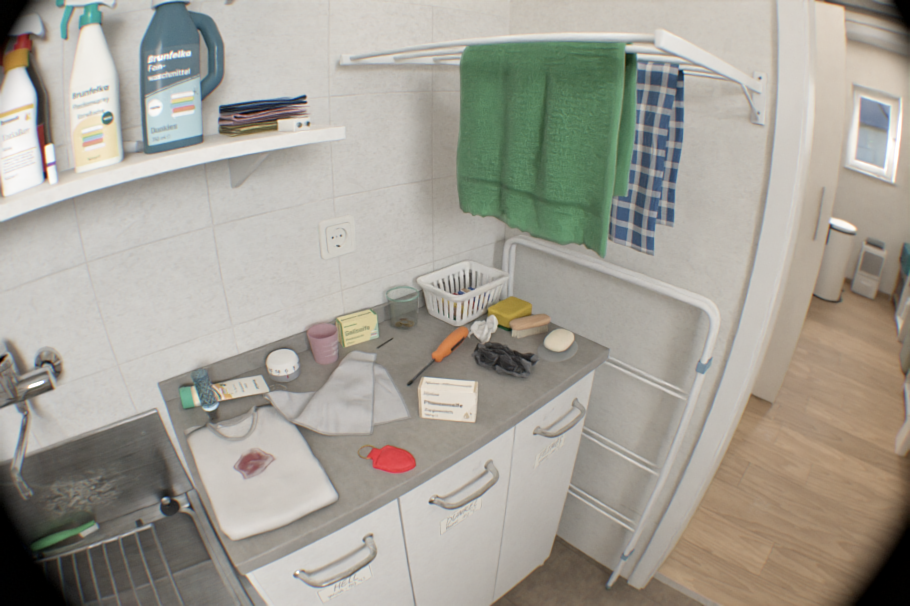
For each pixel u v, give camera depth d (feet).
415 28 2.847
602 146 1.746
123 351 2.136
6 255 1.471
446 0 2.923
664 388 3.012
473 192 2.337
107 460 2.102
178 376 2.413
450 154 3.427
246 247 2.561
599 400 3.784
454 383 2.390
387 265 3.347
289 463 1.966
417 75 2.997
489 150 2.197
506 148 2.114
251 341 2.754
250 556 1.495
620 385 3.575
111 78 1.303
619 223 2.467
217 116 2.184
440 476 2.280
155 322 2.255
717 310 2.643
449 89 3.221
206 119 2.144
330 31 2.458
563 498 3.689
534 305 4.091
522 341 3.176
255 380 2.641
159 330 2.284
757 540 4.080
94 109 1.290
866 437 5.196
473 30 3.178
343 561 1.970
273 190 2.575
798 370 7.343
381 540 2.121
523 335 3.225
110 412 2.125
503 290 3.990
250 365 2.743
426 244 3.542
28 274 1.601
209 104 2.126
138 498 2.300
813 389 6.711
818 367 7.342
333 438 2.243
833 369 7.197
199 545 2.567
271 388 2.603
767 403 6.562
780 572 3.524
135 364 2.208
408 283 3.537
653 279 2.965
